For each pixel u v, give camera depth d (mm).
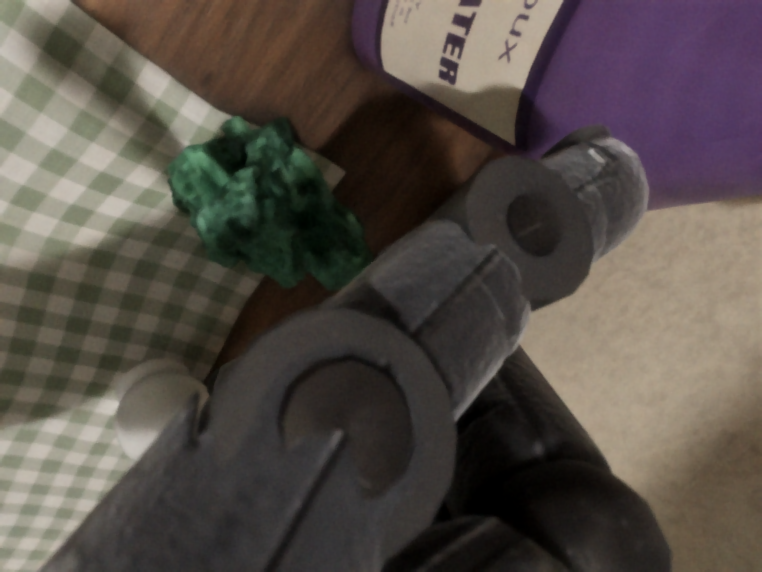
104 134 219
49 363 269
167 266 264
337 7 227
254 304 299
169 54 213
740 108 106
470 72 161
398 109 265
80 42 198
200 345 298
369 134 267
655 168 124
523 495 53
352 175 276
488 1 154
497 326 58
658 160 122
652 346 238
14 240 229
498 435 60
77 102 209
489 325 57
